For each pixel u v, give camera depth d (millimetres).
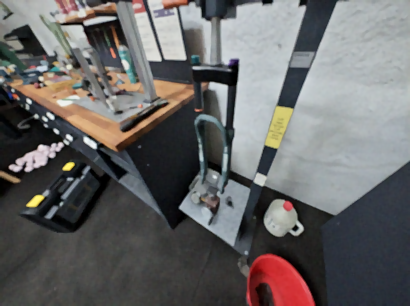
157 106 598
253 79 777
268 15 567
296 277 622
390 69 505
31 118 2763
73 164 1124
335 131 720
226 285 781
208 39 771
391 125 596
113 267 878
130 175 1153
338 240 755
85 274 862
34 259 942
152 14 711
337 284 675
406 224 469
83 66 497
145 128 520
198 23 739
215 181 952
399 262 457
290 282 662
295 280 631
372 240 568
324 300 714
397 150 635
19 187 1433
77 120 587
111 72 1344
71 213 1073
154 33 781
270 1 273
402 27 437
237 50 723
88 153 1208
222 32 704
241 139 1088
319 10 239
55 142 2033
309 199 1060
